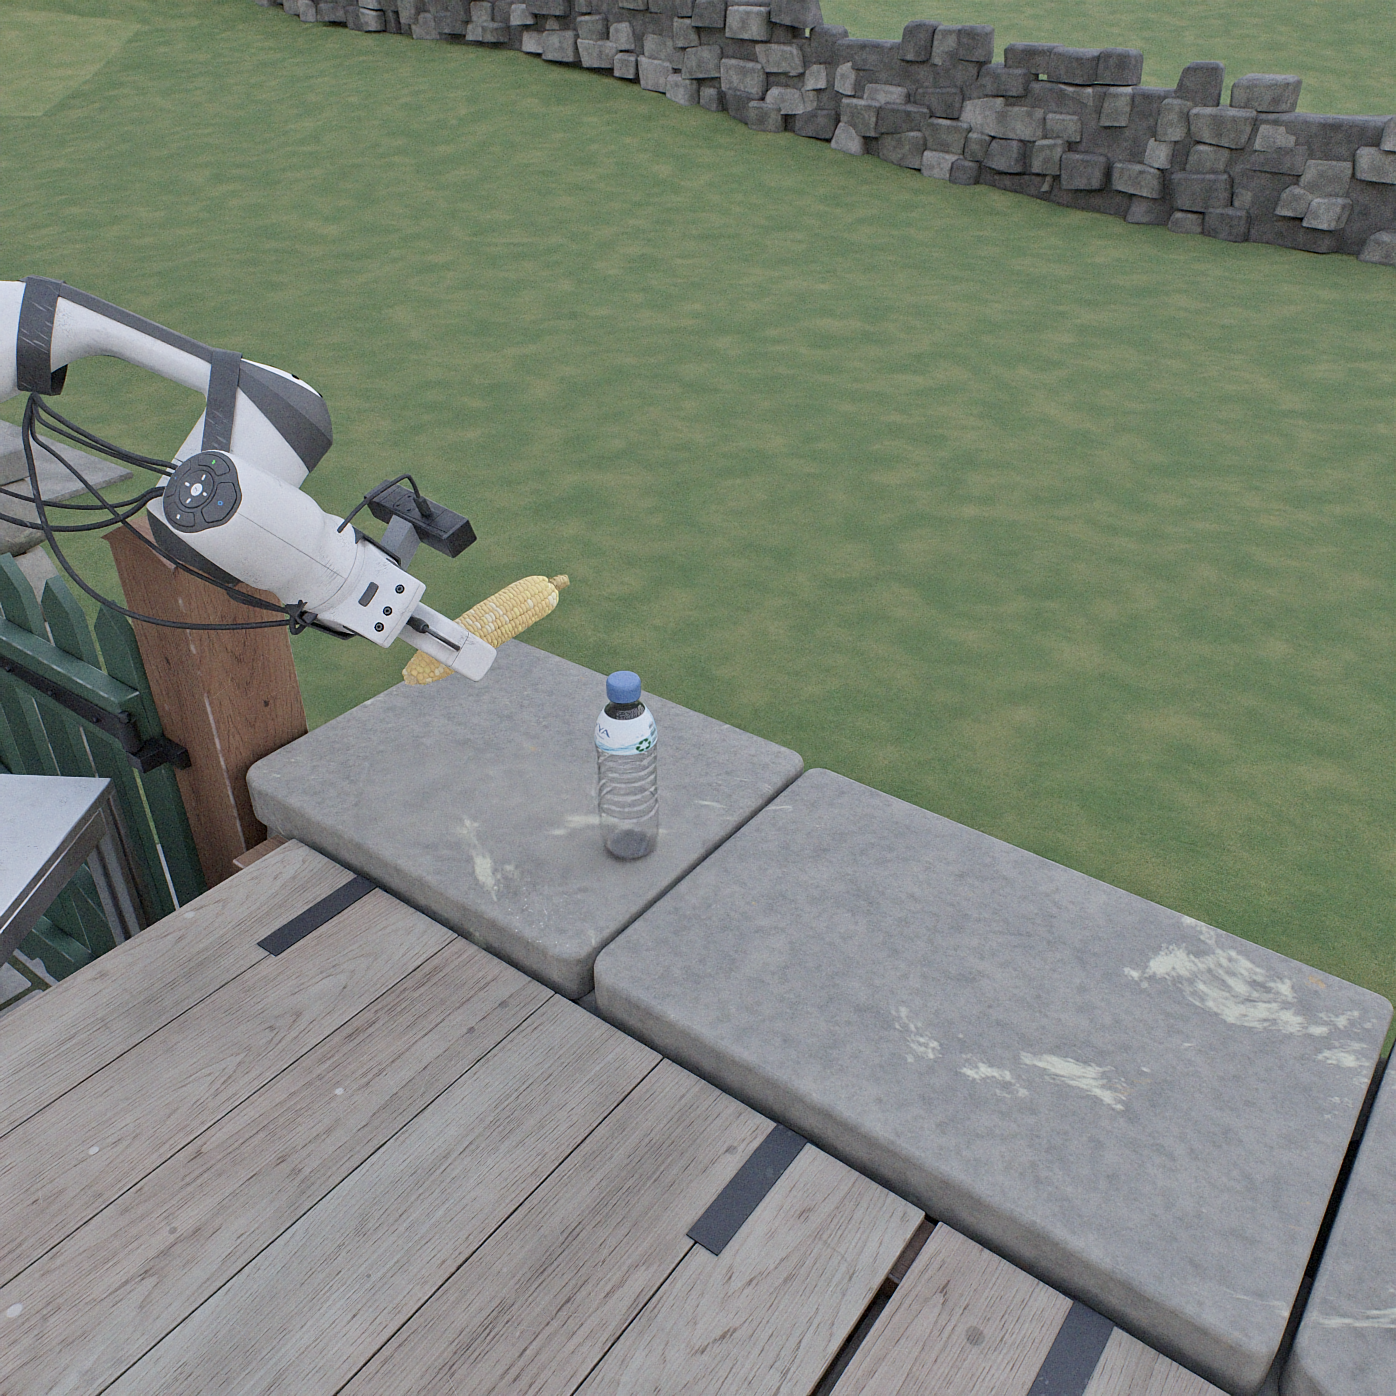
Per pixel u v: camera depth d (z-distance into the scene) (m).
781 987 1.120
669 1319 0.884
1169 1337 0.878
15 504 2.315
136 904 1.550
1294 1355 0.844
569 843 1.298
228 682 1.382
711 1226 0.945
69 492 4.348
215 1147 1.010
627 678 1.182
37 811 1.429
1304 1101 1.013
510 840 1.302
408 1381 0.848
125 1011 1.137
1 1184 0.982
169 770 1.517
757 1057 1.051
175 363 1.003
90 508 0.996
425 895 1.260
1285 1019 1.088
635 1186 0.977
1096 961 1.149
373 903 1.261
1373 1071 1.046
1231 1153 0.970
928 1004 1.103
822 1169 0.990
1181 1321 0.863
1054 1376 0.848
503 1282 0.909
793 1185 0.978
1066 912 1.206
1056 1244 0.908
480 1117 1.034
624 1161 0.997
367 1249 0.932
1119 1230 0.913
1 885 1.318
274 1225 0.949
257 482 0.943
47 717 1.667
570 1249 0.931
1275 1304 0.865
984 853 1.283
